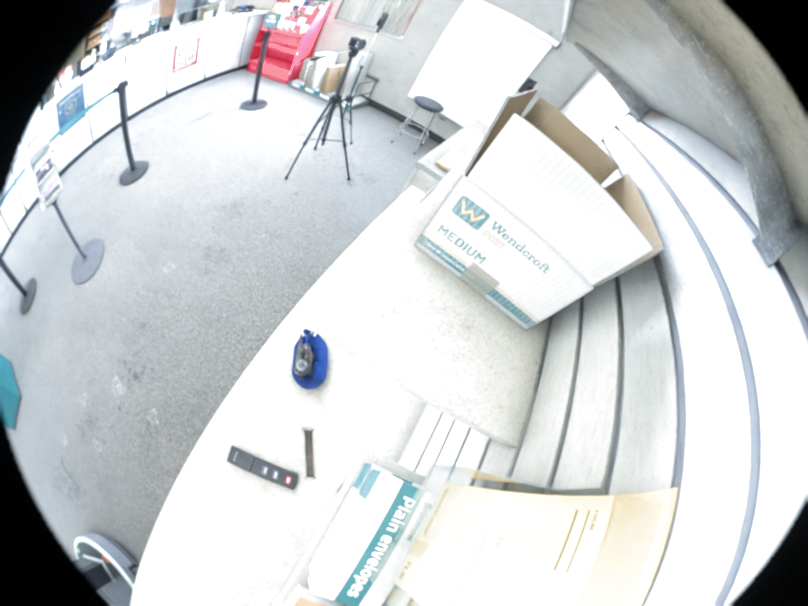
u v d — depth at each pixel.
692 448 0.126
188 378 1.155
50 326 0.606
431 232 0.390
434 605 0.165
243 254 1.602
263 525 0.455
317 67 2.457
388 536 0.327
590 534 0.133
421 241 0.410
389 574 0.291
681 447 0.144
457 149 1.534
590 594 0.090
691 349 0.181
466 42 2.006
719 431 0.109
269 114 2.299
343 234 1.993
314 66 2.434
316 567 0.287
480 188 0.310
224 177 1.763
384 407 0.730
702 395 0.145
